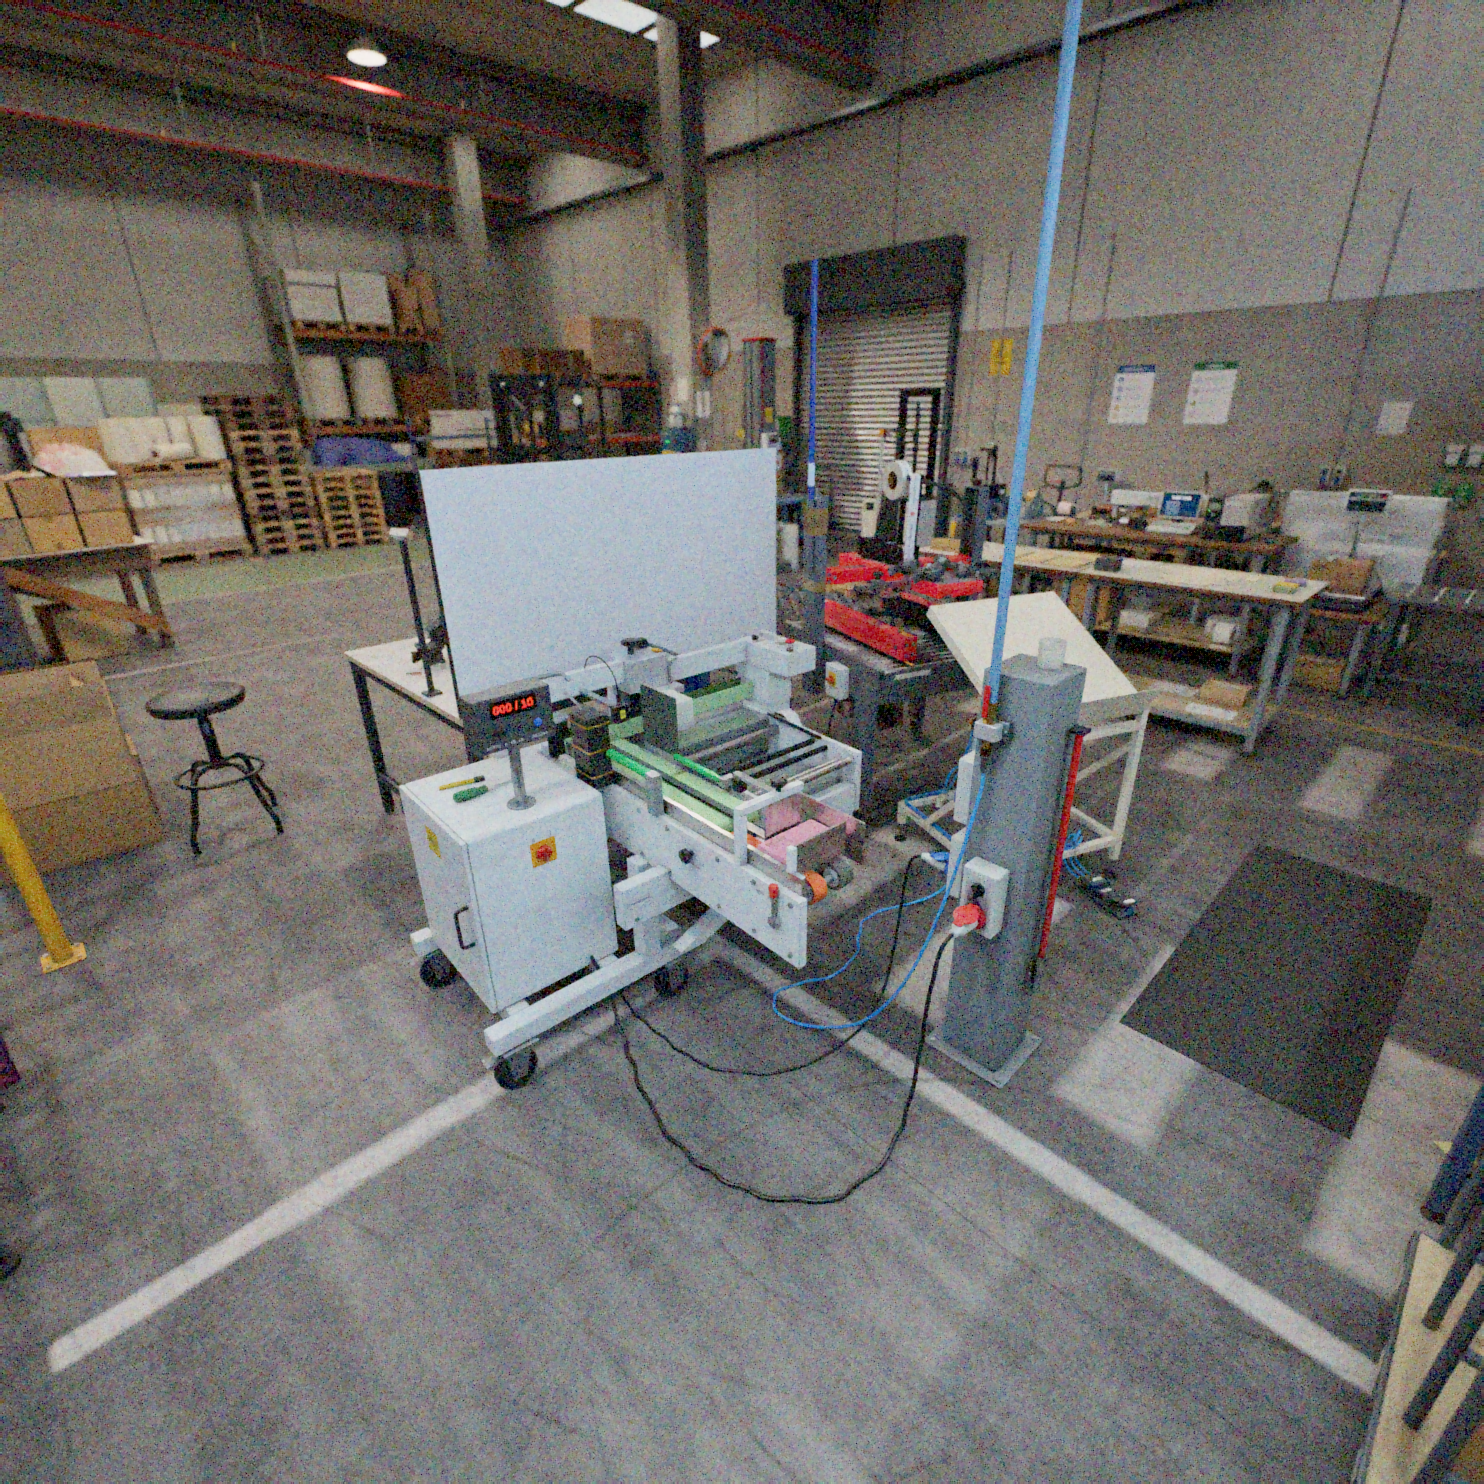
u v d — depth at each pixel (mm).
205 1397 1529
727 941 2809
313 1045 2375
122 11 8167
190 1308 1682
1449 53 6217
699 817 2057
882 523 9318
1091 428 8960
